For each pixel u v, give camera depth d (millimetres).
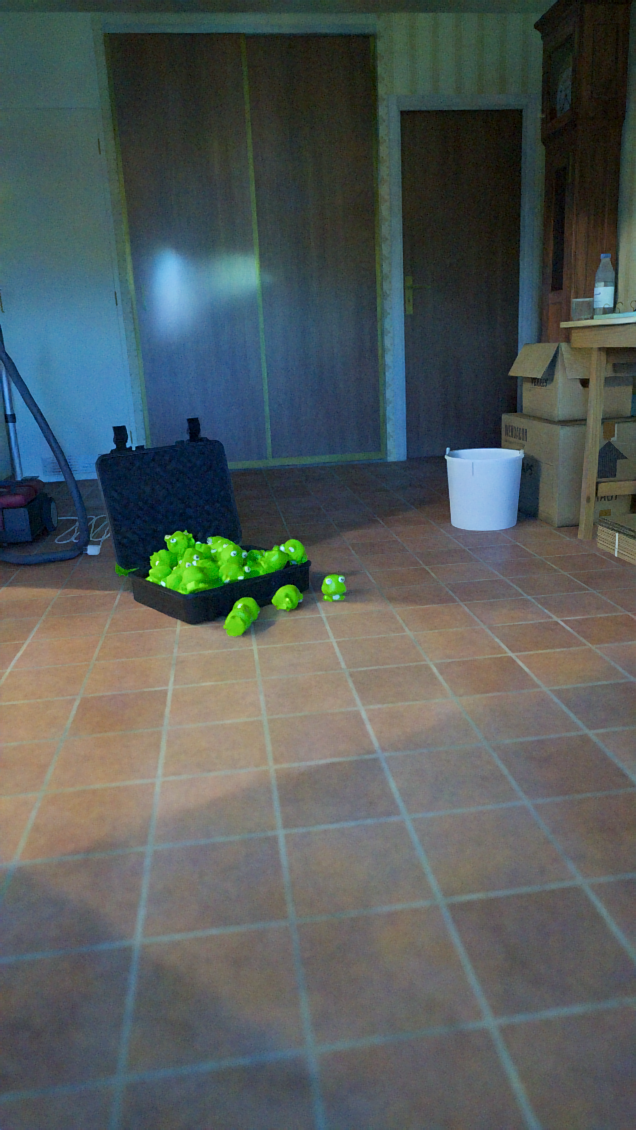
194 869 1145
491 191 4721
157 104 4354
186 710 1656
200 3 4148
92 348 4617
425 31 4425
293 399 4905
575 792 1292
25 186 4354
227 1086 804
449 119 4587
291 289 4736
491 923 1011
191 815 1279
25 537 3146
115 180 4406
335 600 2327
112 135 4347
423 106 4524
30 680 1850
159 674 1849
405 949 975
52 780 1405
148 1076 820
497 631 2020
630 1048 826
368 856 1155
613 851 1141
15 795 1363
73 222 4433
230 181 4503
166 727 1585
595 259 3893
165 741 1528
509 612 2155
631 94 3705
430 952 968
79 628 2191
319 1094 791
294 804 1296
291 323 4787
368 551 2862
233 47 4333
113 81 4297
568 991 901
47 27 4177
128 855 1184
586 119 3699
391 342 4840
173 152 4425
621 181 3854
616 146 3769
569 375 2964
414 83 4486
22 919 1059
